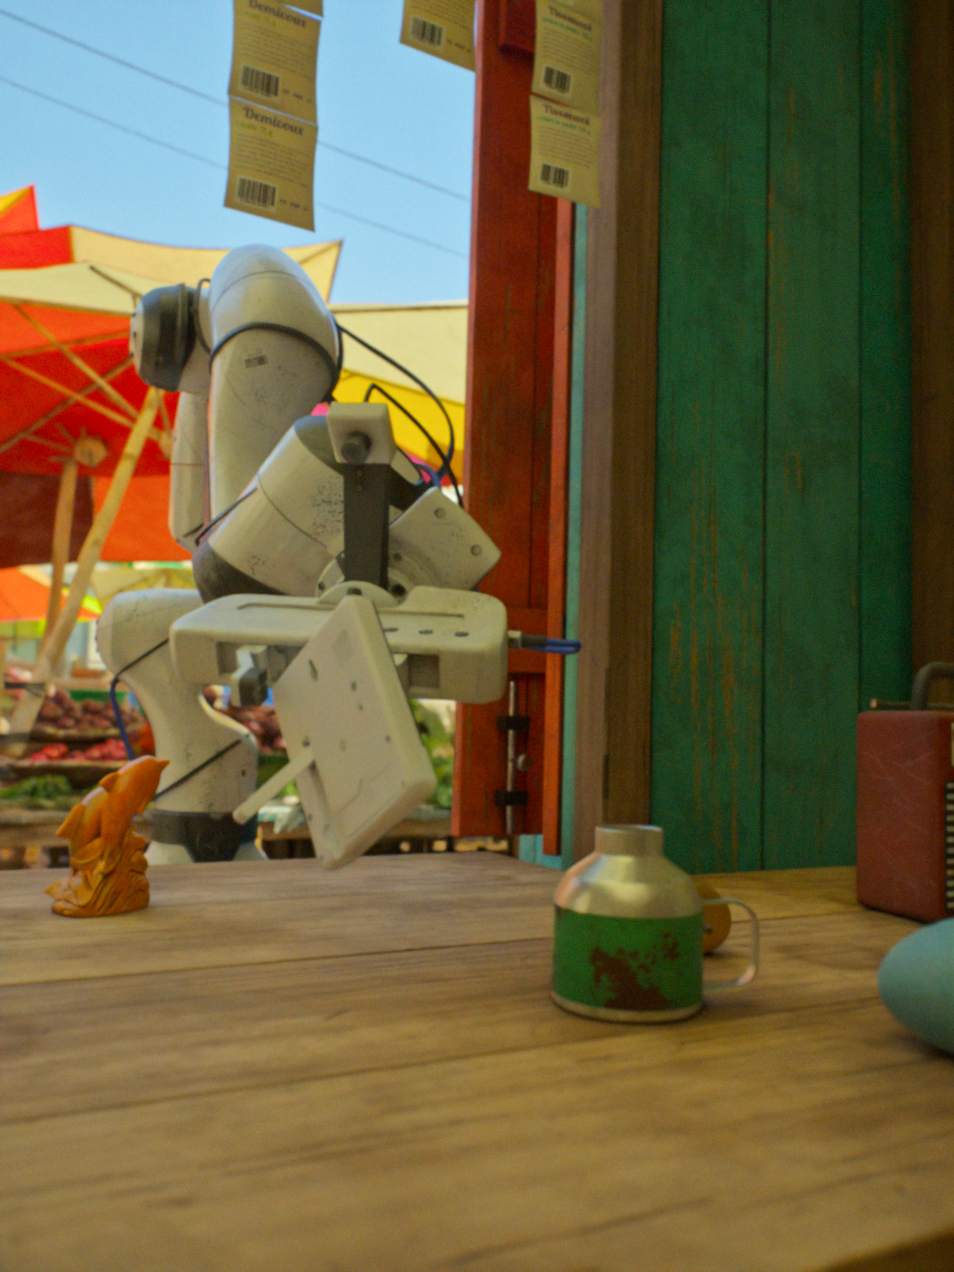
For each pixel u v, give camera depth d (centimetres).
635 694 92.7
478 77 117.3
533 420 118.0
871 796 79.0
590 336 97.0
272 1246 26.9
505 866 96.3
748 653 105.8
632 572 93.2
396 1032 45.4
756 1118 36.6
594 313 96.7
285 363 88.6
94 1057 41.1
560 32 87.1
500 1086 39.0
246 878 85.2
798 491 110.2
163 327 100.7
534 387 118.2
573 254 102.3
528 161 119.0
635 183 95.7
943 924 44.5
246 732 118.6
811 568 110.5
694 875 94.0
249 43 74.4
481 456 114.1
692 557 103.0
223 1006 48.6
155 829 114.6
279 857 365.2
